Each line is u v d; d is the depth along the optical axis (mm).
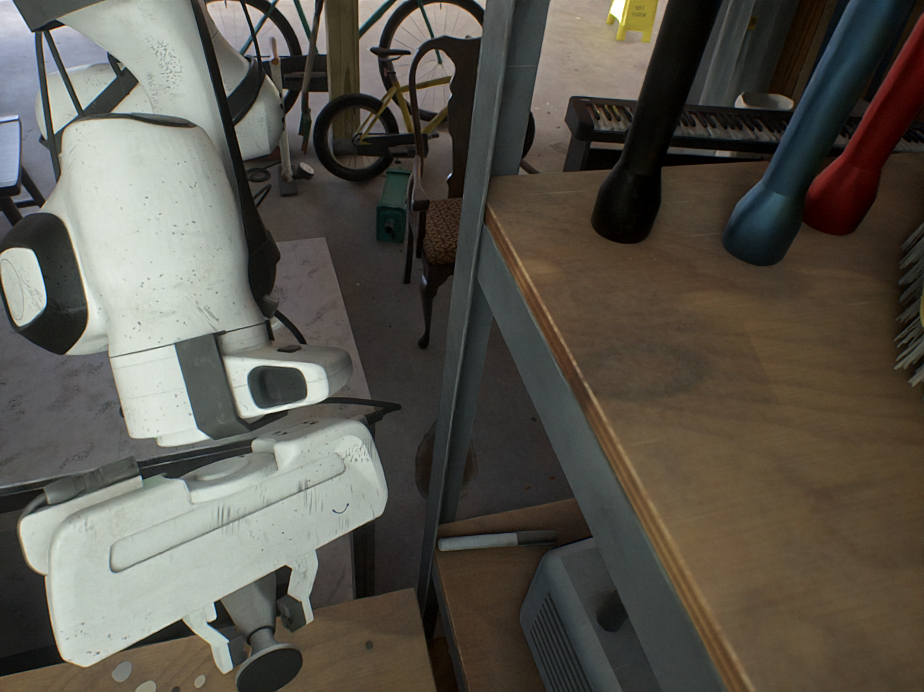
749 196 322
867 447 243
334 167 2780
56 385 802
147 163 308
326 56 2995
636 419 244
